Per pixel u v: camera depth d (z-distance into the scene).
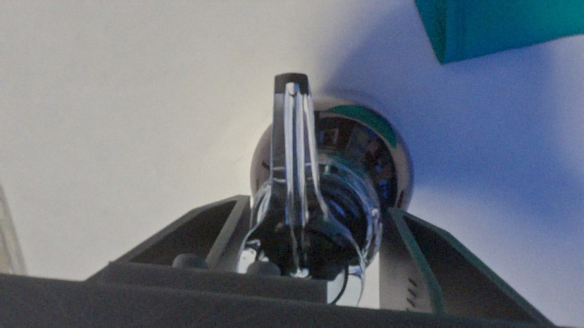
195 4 0.221
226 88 0.228
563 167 0.211
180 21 0.224
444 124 0.215
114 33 0.231
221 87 0.229
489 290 0.086
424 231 0.098
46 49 0.239
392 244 0.098
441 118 0.215
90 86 0.240
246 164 0.235
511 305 0.082
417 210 0.227
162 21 0.226
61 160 0.252
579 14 0.188
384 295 0.102
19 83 0.246
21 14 0.237
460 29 0.196
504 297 0.083
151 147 0.242
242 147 0.234
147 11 0.226
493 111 0.211
